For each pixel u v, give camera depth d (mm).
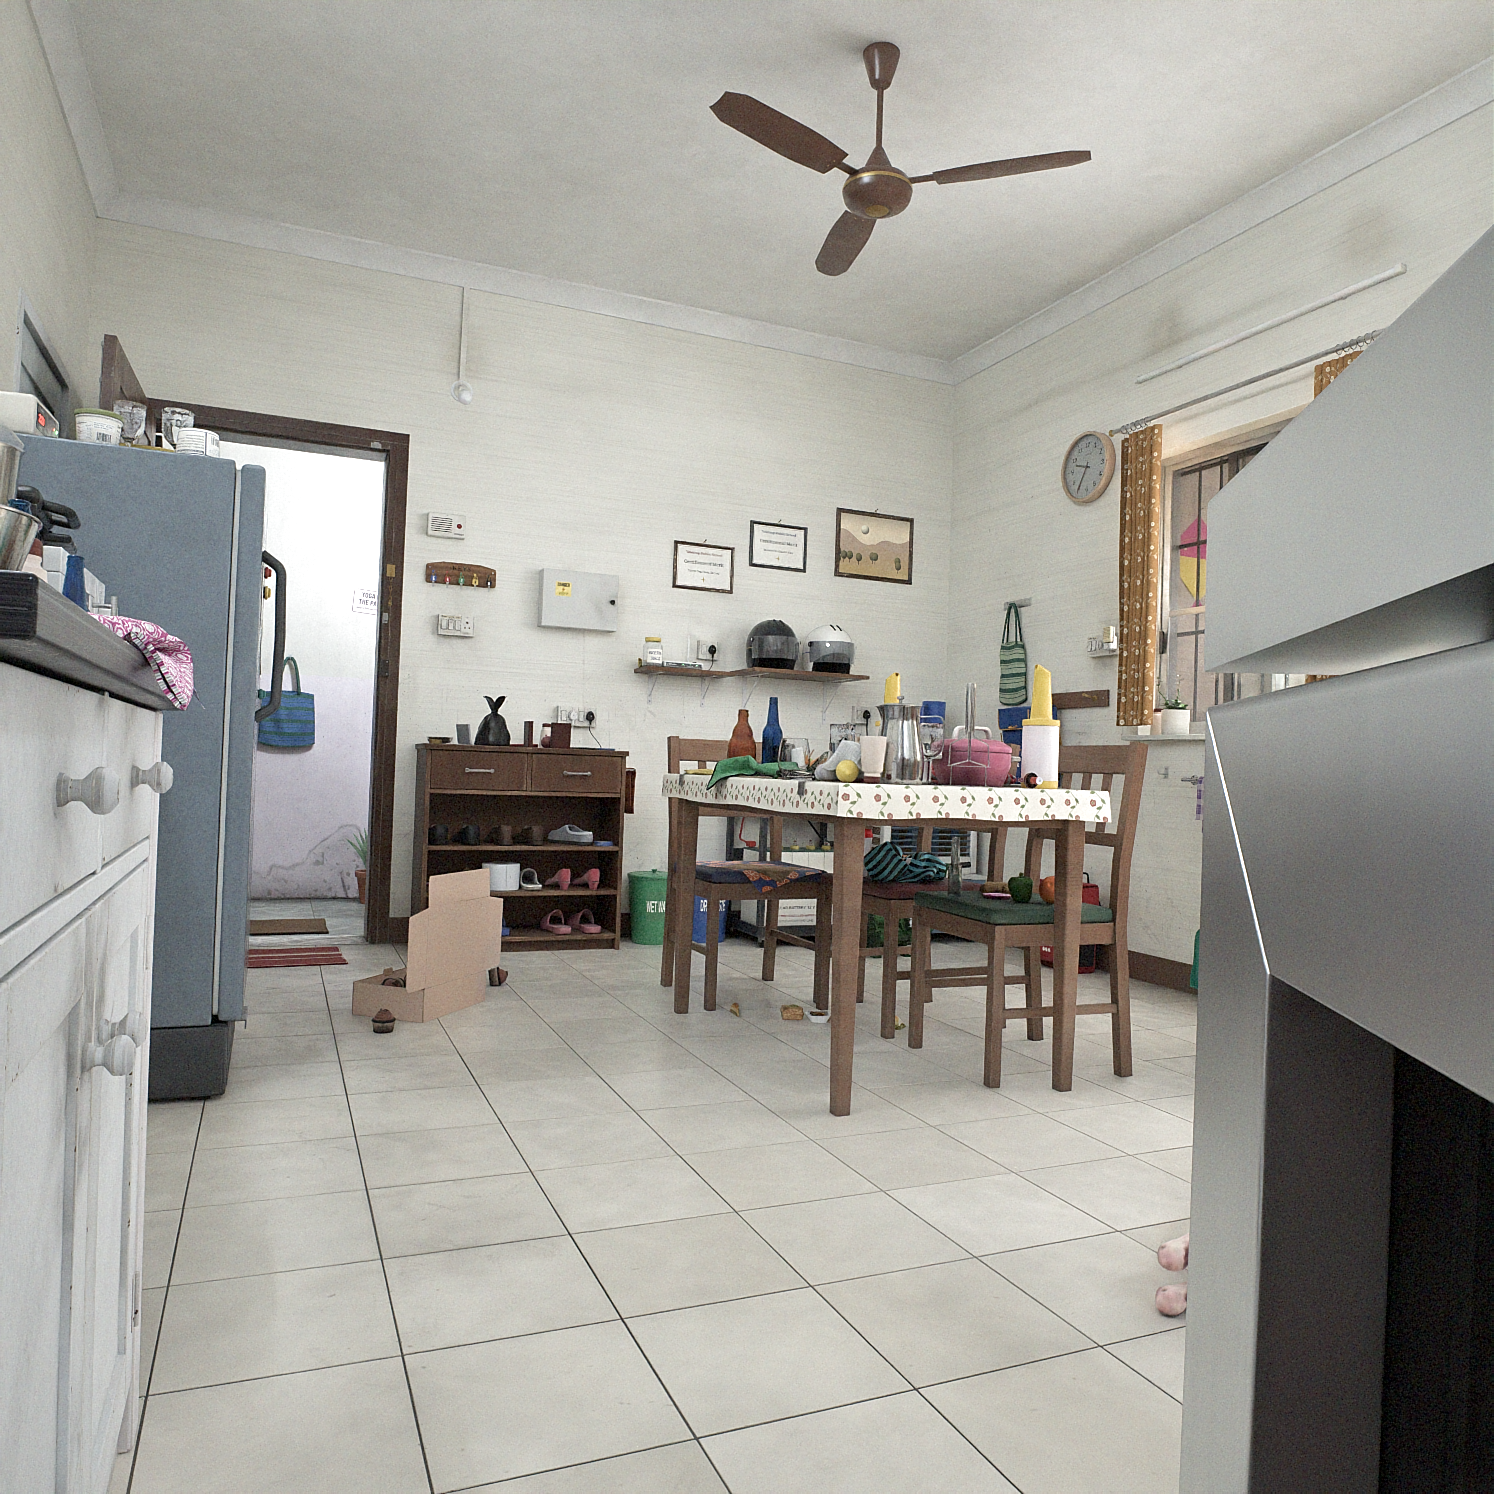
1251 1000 201
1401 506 142
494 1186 2020
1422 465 136
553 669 4882
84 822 786
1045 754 2796
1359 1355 188
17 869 582
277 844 5829
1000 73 3276
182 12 3105
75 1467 829
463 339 4717
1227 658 225
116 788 692
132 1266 1183
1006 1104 2641
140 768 1102
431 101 3516
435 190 4079
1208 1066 229
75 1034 804
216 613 2444
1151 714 4182
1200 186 3859
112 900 942
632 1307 1585
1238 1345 200
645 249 4505
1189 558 4330
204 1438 1235
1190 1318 235
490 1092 2593
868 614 5522
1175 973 4177
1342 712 161
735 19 3080
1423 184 3357
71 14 3114
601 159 3834
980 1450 1271
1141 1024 3559
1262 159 3671
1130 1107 2646
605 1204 1956
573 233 4386
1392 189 3455
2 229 2867
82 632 579
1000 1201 2032
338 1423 1276
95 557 2349
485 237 4442
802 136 2959
